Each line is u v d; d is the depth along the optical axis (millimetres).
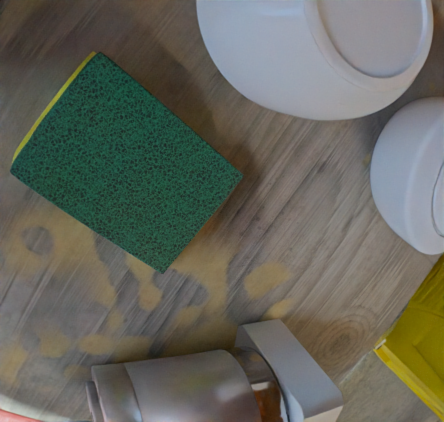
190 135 200
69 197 186
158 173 200
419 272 371
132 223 204
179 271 265
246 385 235
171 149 199
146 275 257
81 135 178
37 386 259
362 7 138
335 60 141
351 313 350
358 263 327
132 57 204
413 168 227
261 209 270
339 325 350
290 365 254
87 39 191
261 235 278
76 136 178
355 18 139
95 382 232
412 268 363
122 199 198
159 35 204
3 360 241
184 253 261
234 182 219
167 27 204
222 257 273
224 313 293
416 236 248
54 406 271
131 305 261
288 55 144
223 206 258
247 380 239
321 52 138
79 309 248
